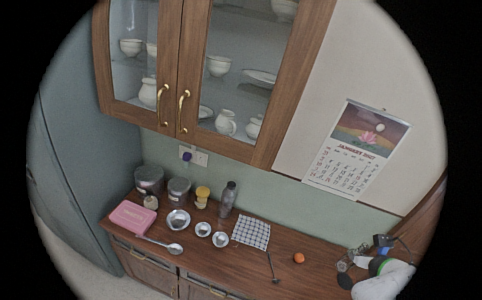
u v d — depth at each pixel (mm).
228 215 1068
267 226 1083
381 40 531
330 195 919
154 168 1056
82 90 622
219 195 1158
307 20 360
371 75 601
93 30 502
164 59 497
